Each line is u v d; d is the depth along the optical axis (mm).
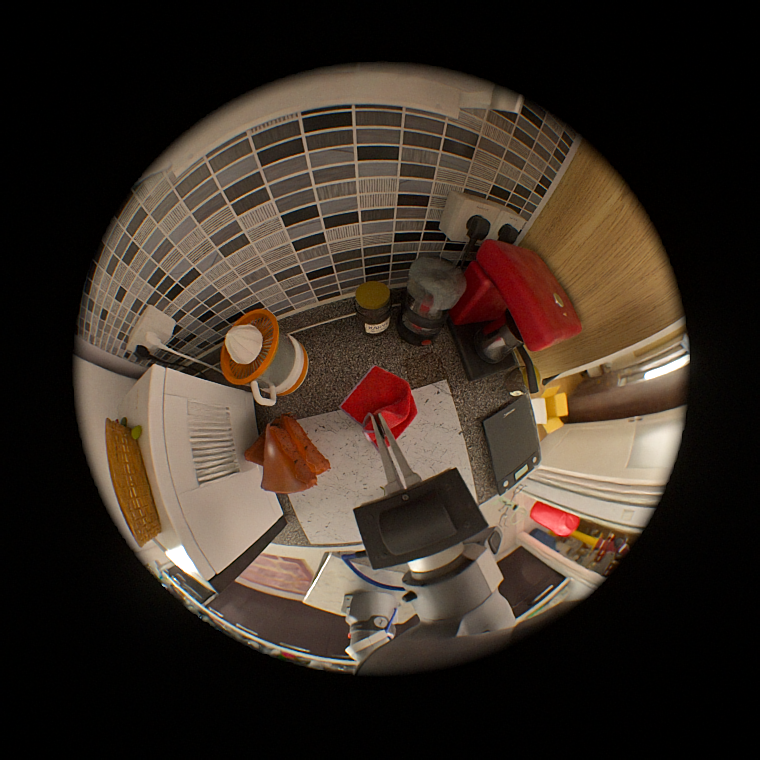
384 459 180
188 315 181
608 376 694
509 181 100
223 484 145
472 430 327
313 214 152
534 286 144
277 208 121
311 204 136
